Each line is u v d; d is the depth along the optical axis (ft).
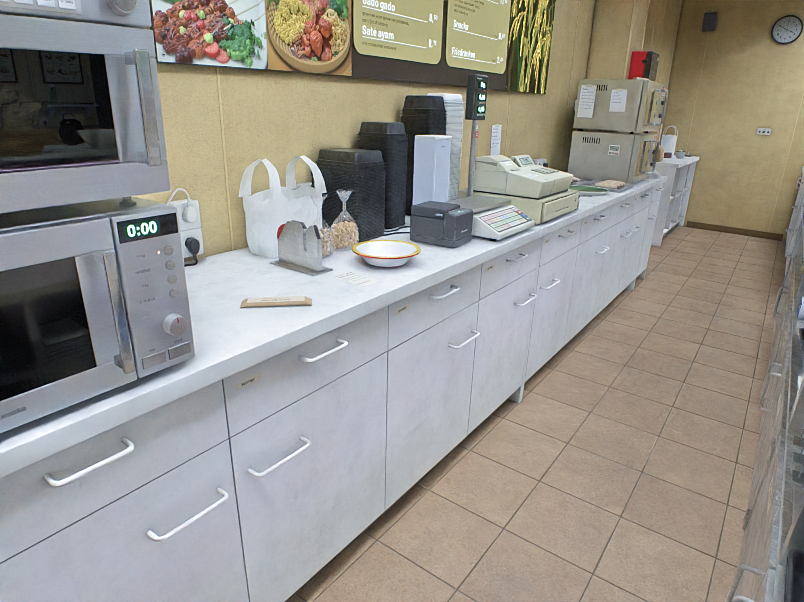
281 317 3.975
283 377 3.885
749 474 6.780
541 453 7.174
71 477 2.613
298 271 5.053
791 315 7.702
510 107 10.228
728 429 7.770
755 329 11.481
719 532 5.815
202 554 3.633
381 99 7.135
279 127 5.865
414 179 6.967
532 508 6.168
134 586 3.224
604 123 11.432
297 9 5.580
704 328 11.479
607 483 6.602
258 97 5.546
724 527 5.887
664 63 19.590
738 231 20.766
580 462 6.999
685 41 20.133
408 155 7.480
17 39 2.130
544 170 7.891
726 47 19.365
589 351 10.262
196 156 5.133
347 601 4.936
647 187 12.050
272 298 4.247
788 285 9.679
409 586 5.113
